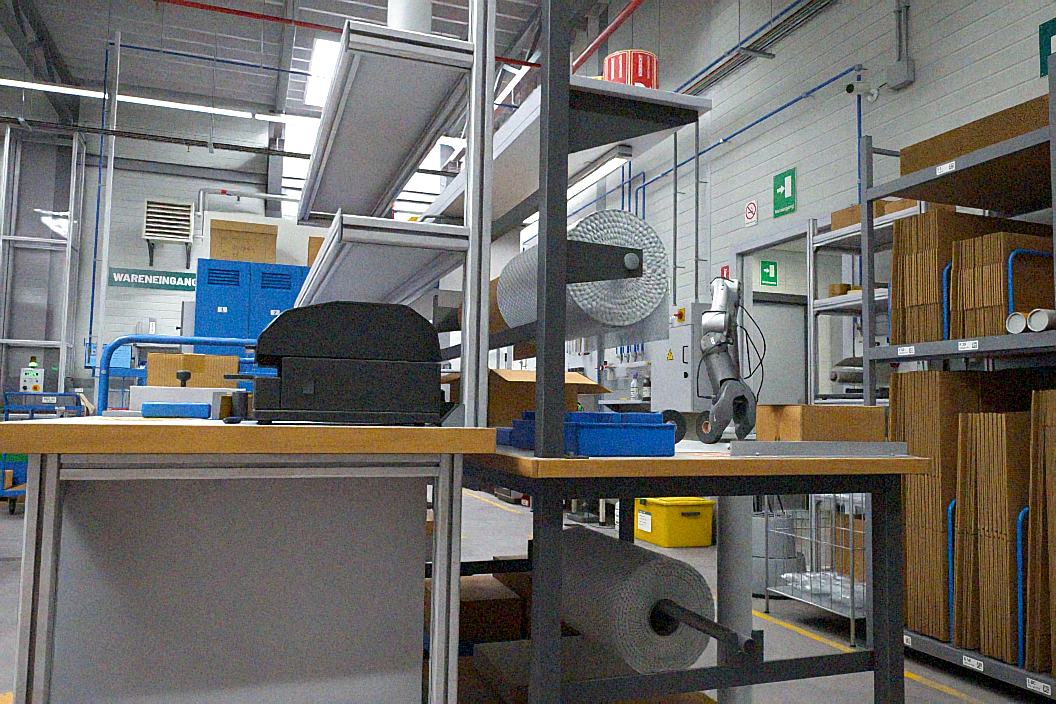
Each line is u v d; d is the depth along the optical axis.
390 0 1.397
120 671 1.173
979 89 3.748
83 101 9.955
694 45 6.235
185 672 1.203
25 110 9.728
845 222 4.048
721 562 2.282
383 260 1.627
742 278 5.567
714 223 5.857
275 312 4.720
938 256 2.978
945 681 2.783
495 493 8.554
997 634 2.675
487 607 2.593
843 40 4.639
